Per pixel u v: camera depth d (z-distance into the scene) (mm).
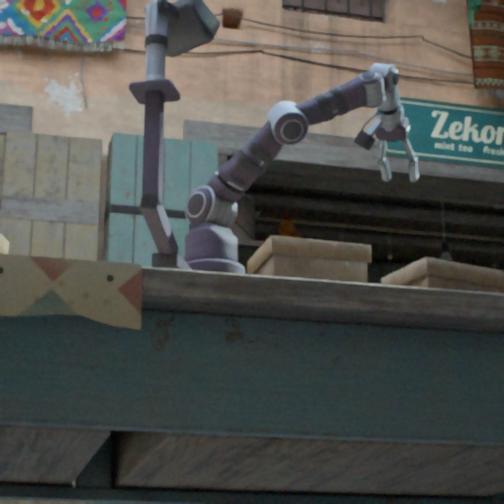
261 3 5283
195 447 1711
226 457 1794
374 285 1504
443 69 5420
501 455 1798
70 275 1407
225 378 1478
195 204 1935
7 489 2030
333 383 1511
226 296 1450
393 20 5510
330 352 1524
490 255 6985
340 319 1531
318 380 1508
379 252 6927
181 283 1441
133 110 4962
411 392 1534
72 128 4867
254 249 5259
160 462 1837
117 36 4943
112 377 1443
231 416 1464
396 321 1541
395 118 1973
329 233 6473
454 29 5508
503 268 7216
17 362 1420
